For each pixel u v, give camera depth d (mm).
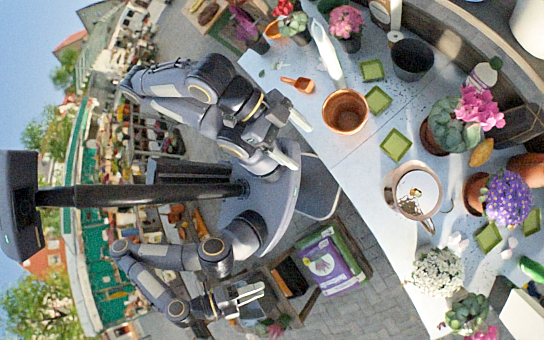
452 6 127
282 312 1024
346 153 562
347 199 1323
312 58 638
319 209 1207
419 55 381
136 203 313
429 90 394
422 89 409
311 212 1239
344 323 1205
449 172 364
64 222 2366
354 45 488
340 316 1236
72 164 3192
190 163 562
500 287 177
